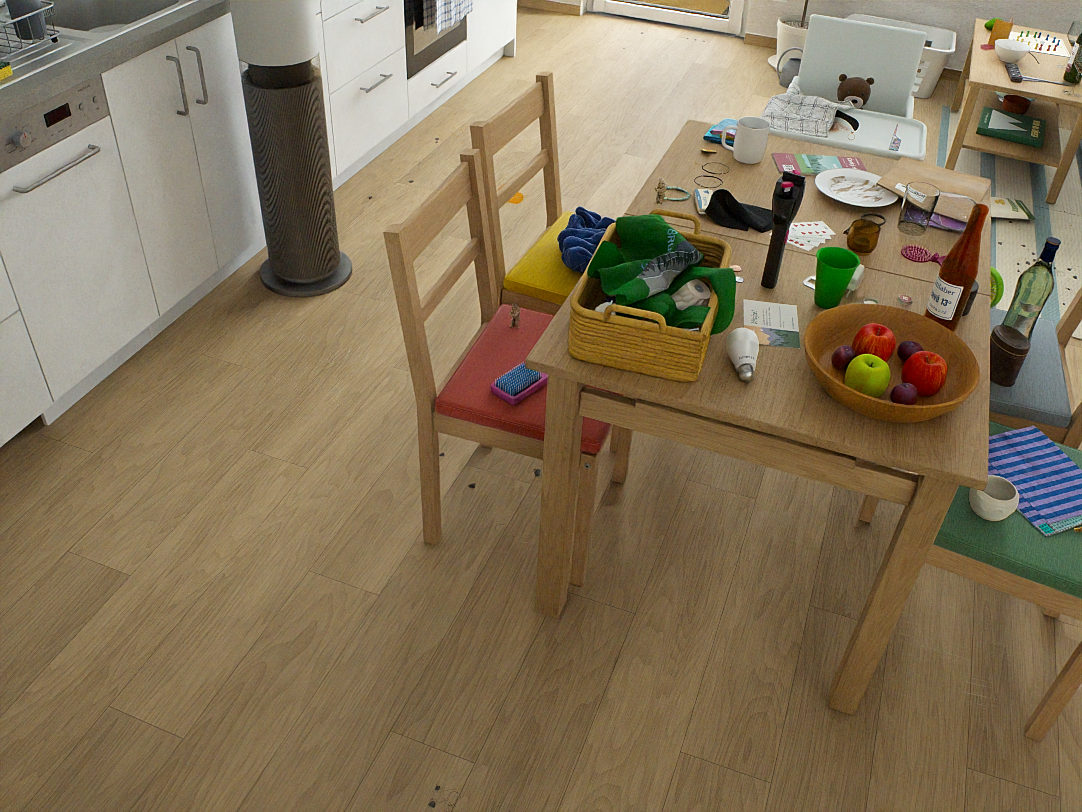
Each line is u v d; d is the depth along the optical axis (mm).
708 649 2131
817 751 1941
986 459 1538
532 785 1860
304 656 2070
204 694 1983
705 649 2131
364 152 3777
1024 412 2115
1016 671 2112
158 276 2804
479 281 2281
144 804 1788
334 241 3164
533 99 2451
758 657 2119
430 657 2084
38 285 2372
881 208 2213
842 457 1629
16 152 2196
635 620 2186
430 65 4128
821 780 1891
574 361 1697
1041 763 1933
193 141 2791
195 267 2959
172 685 1996
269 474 2504
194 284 2977
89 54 2350
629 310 1582
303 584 2225
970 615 2233
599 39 5289
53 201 2346
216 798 1807
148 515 2370
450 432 2091
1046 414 2102
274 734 1920
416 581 2247
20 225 2268
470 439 2084
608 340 1652
